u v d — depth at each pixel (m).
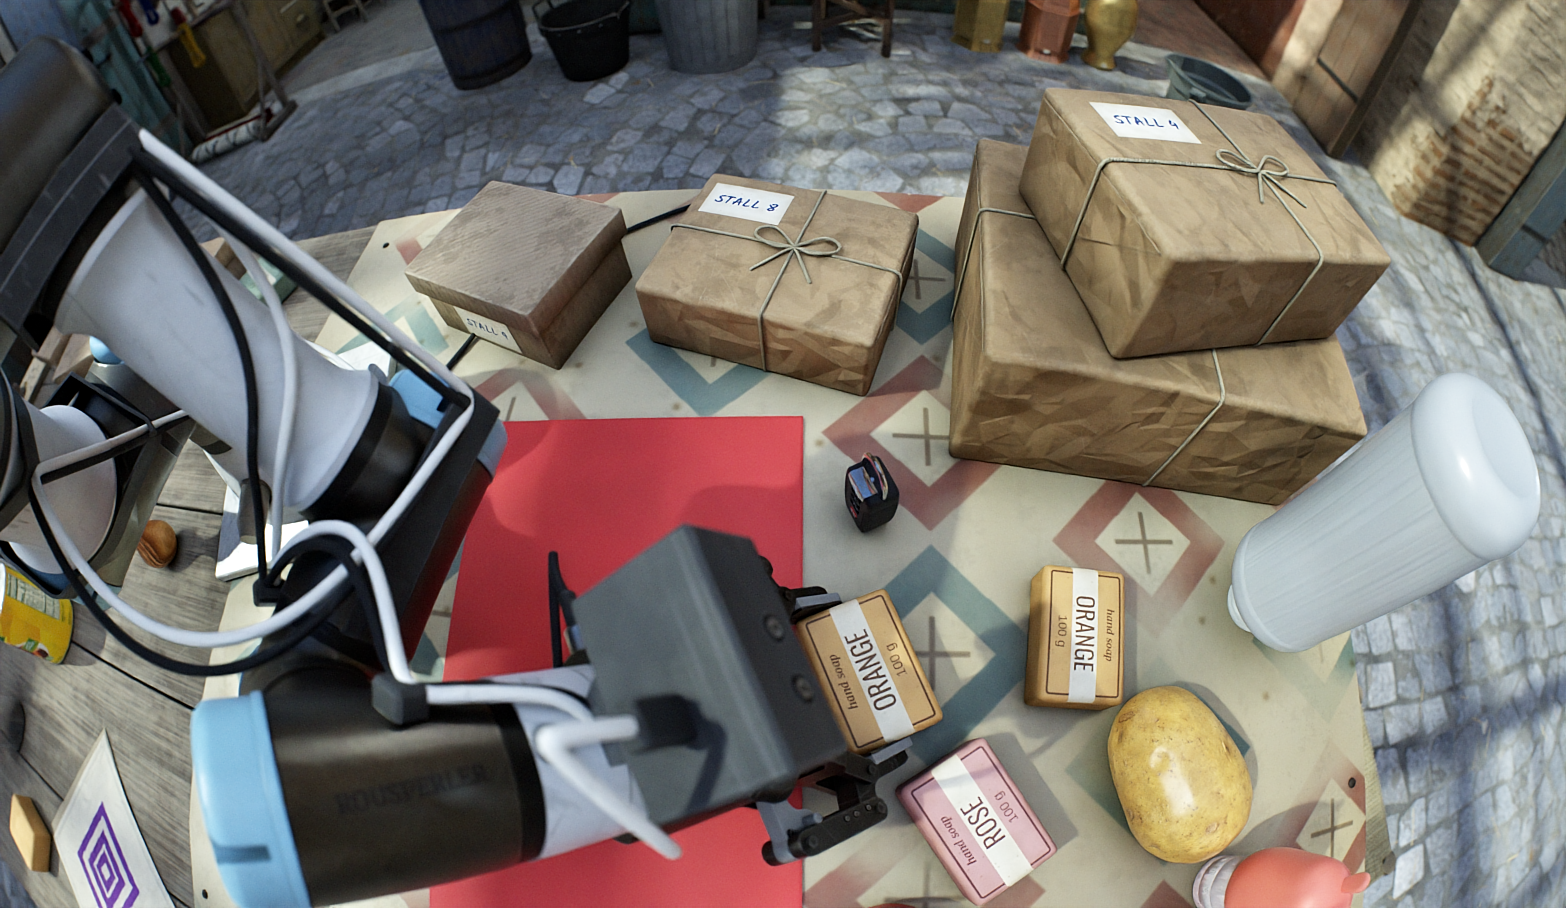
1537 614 1.013
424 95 2.135
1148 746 0.267
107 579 0.207
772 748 0.131
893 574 0.367
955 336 0.428
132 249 0.107
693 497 0.389
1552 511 1.164
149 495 0.239
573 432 0.411
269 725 0.112
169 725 0.303
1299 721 0.311
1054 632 0.322
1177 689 0.285
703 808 0.136
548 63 2.155
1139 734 0.273
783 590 0.312
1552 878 0.608
